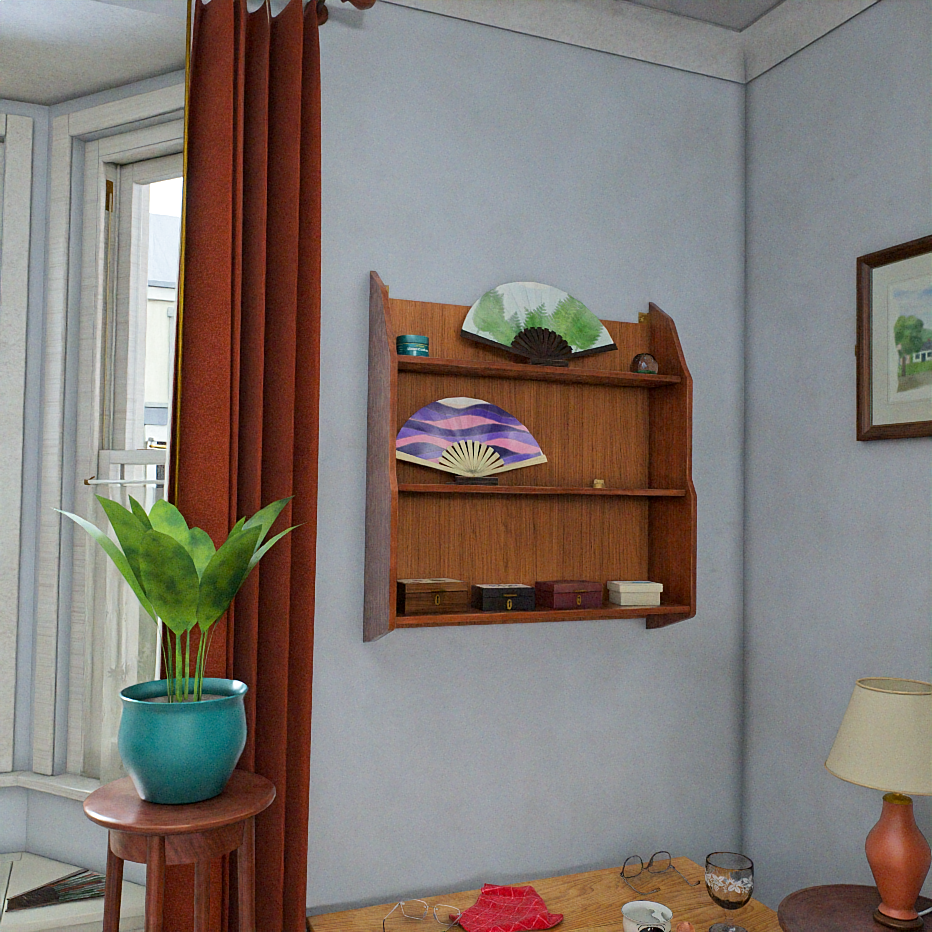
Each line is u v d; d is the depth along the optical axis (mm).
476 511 2161
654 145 2387
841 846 2116
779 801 2308
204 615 1479
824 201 2220
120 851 1415
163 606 1444
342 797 2028
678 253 2406
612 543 2299
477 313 2122
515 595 2027
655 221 2382
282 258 1887
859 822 2069
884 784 1602
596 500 2285
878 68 2077
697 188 2435
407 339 2003
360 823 2042
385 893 2060
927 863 1650
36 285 2367
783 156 2358
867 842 1702
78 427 2341
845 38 2172
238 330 1798
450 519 2135
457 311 2156
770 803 2338
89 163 2360
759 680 2388
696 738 2388
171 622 1457
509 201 2223
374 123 2098
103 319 2359
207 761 1427
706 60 2435
